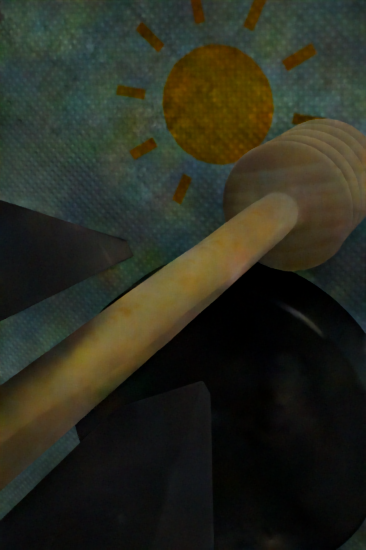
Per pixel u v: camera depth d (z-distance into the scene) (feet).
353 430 0.412
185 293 0.266
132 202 0.517
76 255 0.187
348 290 0.473
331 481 0.428
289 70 0.444
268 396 0.427
